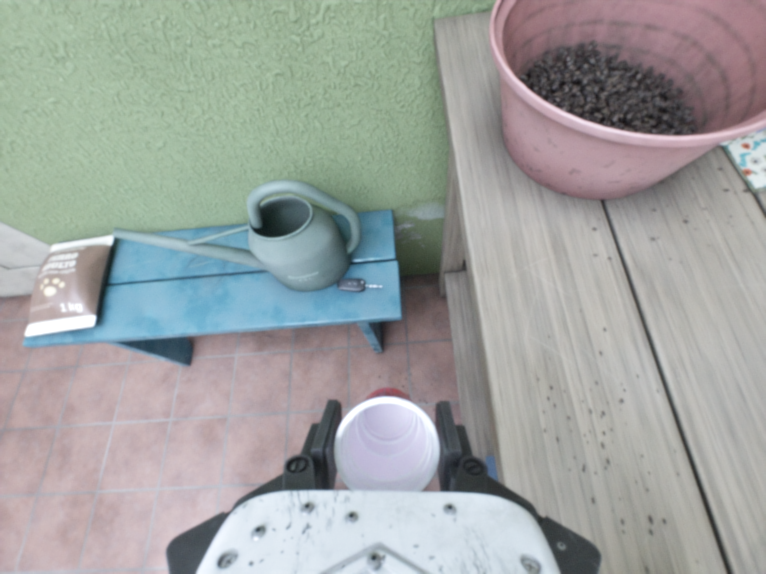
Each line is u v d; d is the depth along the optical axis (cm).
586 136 24.9
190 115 59.0
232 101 57.0
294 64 51.8
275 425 110.3
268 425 110.5
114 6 43.7
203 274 83.1
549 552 9.8
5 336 131.6
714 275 29.5
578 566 11.2
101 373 122.4
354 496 11.2
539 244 32.0
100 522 104.3
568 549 11.7
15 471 112.3
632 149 24.5
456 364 91.0
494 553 9.5
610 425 25.9
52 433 115.9
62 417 117.6
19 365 126.5
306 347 119.2
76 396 120.0
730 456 24.5
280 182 54.6
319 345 119.0
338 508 10.7
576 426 26.0
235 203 82.0
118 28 46.1
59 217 83.4
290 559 9.3
